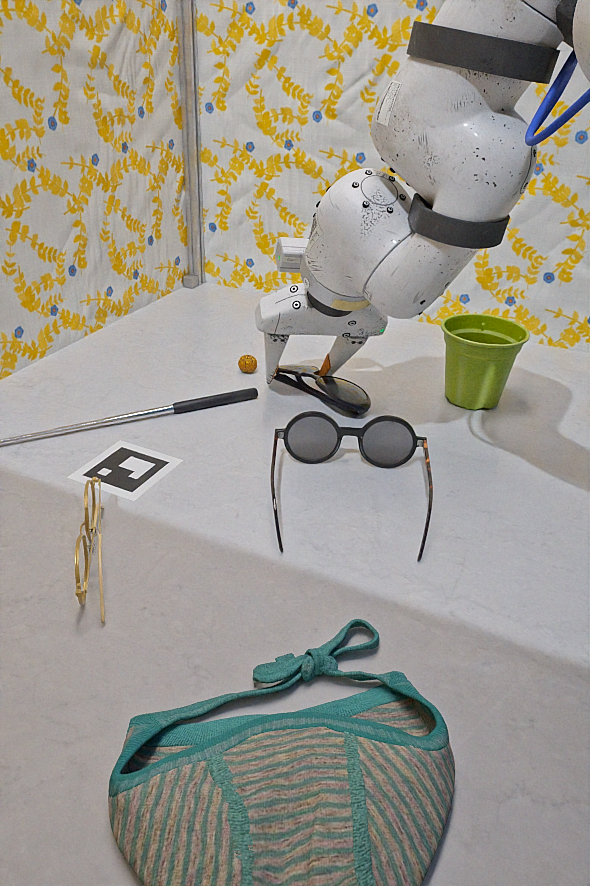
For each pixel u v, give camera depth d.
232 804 0.334
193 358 0.853
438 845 0.346
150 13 0.867
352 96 0.884
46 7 0.718
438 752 0.363
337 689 0.427
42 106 0.745
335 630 0.469
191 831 0.325
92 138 0.826
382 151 0.500
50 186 0.784
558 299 0.890
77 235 0.843
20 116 0.722
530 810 0.363
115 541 0.544
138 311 0.990
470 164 0.455
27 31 0.704
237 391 0.750
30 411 0.723
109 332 0.918
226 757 0.359
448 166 0.462
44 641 0.453
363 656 0.450
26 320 0.800
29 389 0.767
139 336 0.909
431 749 0.363
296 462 0.652
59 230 0.813
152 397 0.759
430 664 0.446
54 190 0.791
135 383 0.788
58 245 0.818
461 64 0.434
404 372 0.835
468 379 0.733
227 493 0.605
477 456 0.671
